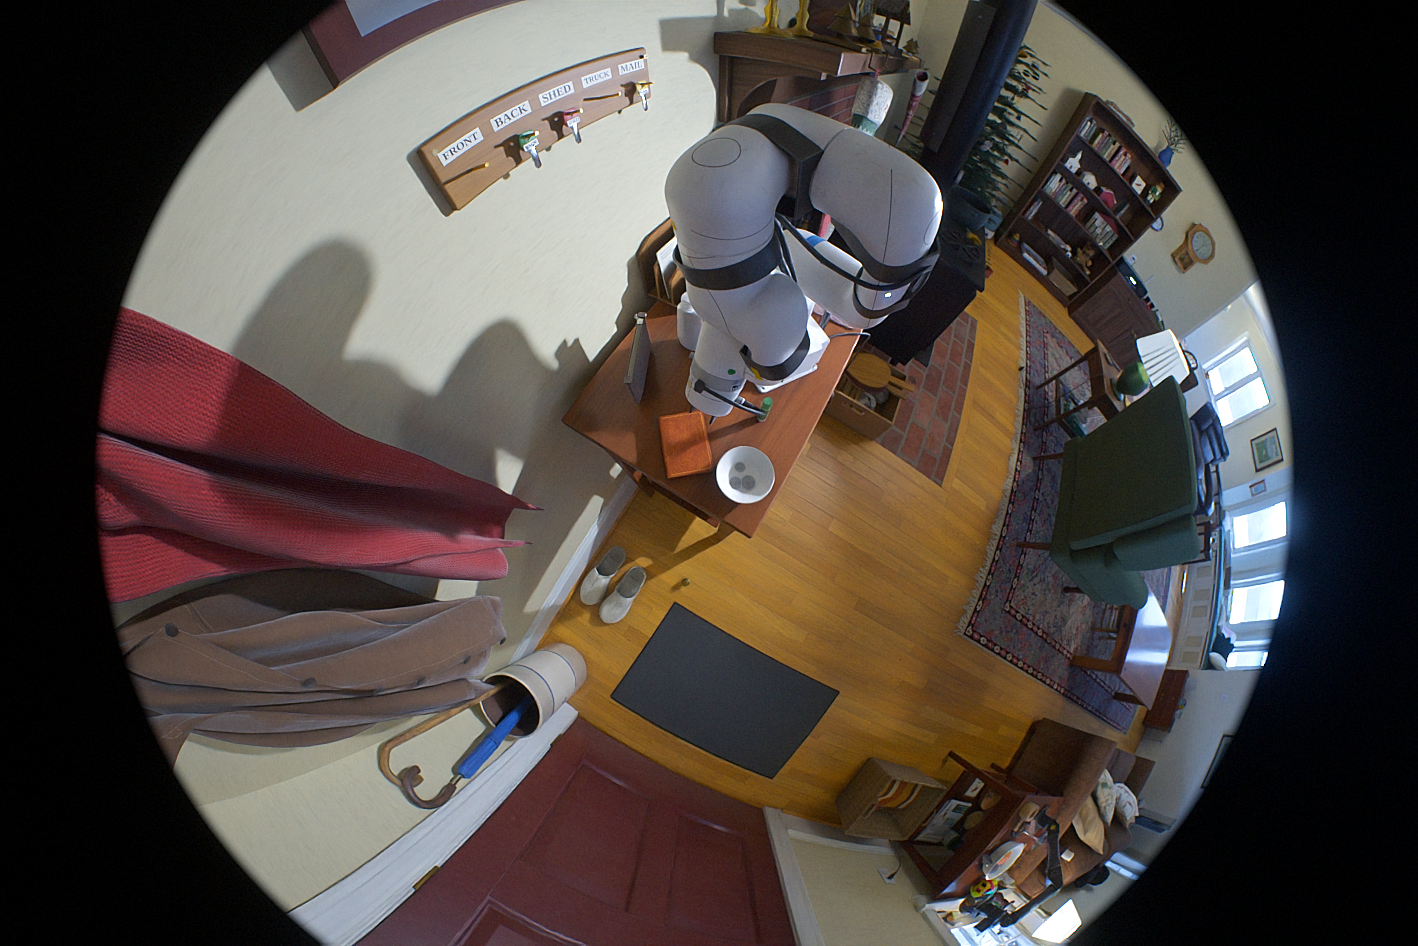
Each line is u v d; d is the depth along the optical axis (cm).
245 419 8.4
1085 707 91.5
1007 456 136.3
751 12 19.7
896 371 126.9
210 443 5.7
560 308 47.0
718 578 129.0
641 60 20.7
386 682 24.2
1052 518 126.5
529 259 35.6
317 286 13.8
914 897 40.8
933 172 63.7
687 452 55.8
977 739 102.1
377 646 26.5
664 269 56.9
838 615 123.8
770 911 41.3
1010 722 101.5
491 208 25.6
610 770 91.8
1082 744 53.4
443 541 34.5
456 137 15.2
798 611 124.9
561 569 110.6
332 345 18.4
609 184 37.2
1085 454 92.2
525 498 68.2
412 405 31.9
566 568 113.7
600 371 61.3
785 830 87.0
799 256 34.1
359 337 21.0
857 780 100.0
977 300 161.3
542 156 25.5
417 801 34.0
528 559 83.6
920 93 60.8
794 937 29.5
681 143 41.0
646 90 24.8
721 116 40.8
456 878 22.1
